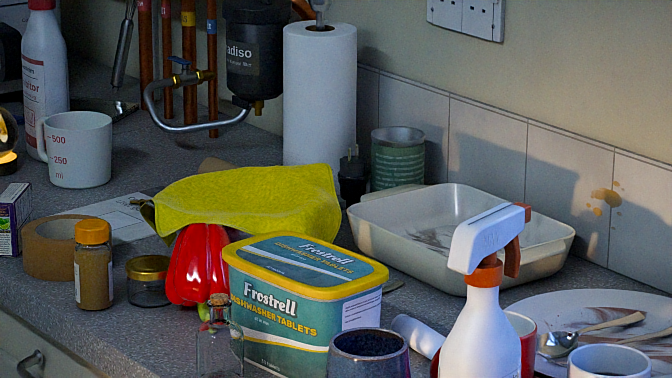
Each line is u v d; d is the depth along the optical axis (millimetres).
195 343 1907
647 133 2041
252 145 2612
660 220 2041
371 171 2309
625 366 1675
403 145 2270
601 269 2130
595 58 2086
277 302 1794
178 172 2485
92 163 2400
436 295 2046
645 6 2005
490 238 1507
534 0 2153
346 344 1676
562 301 1956
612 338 1898
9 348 2232
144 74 2770
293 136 2333
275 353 1818
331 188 2155
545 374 1761
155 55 2823
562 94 2145
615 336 1903
